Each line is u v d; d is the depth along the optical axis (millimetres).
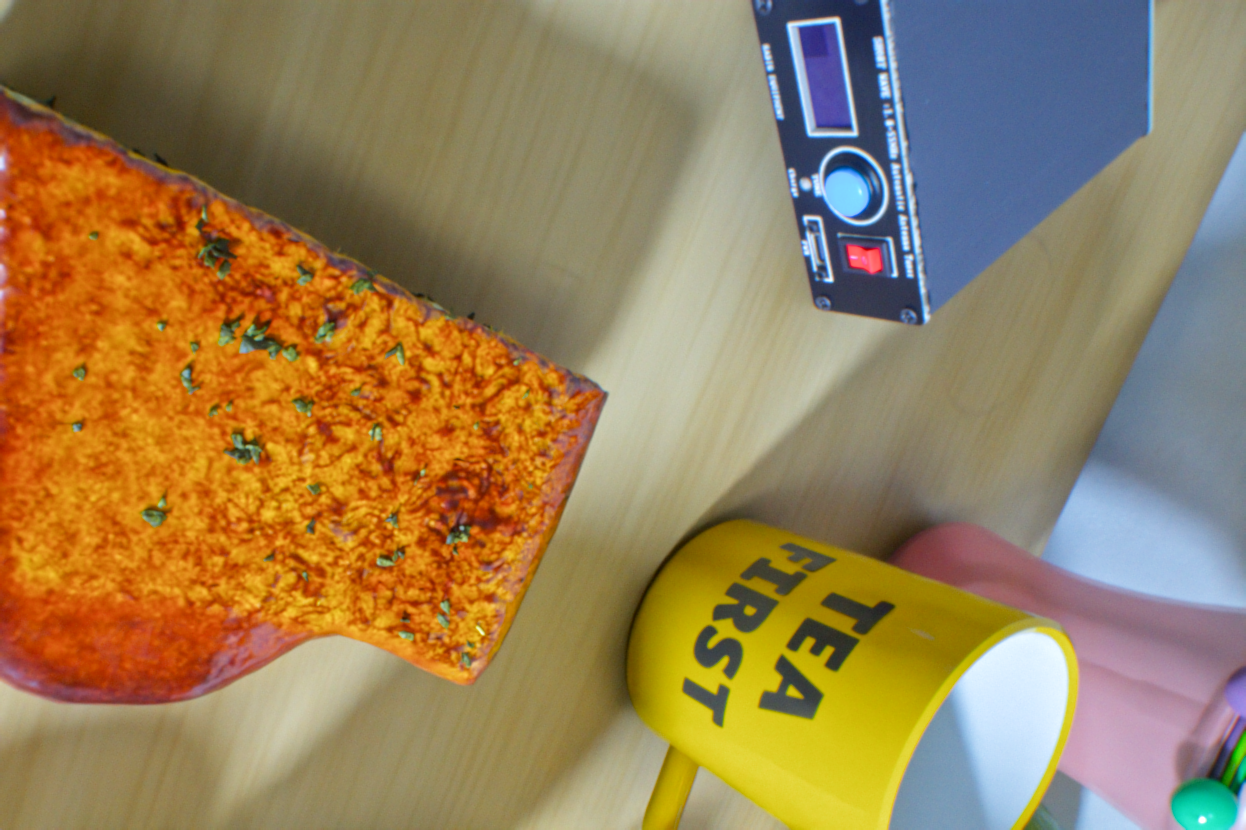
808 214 283
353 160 214
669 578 300
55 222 144
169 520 170
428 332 183
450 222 231
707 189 268
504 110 229
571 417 203
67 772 226
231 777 250
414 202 225
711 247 275
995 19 249
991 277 347
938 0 237
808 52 253
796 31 251
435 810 292
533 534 208
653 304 271
